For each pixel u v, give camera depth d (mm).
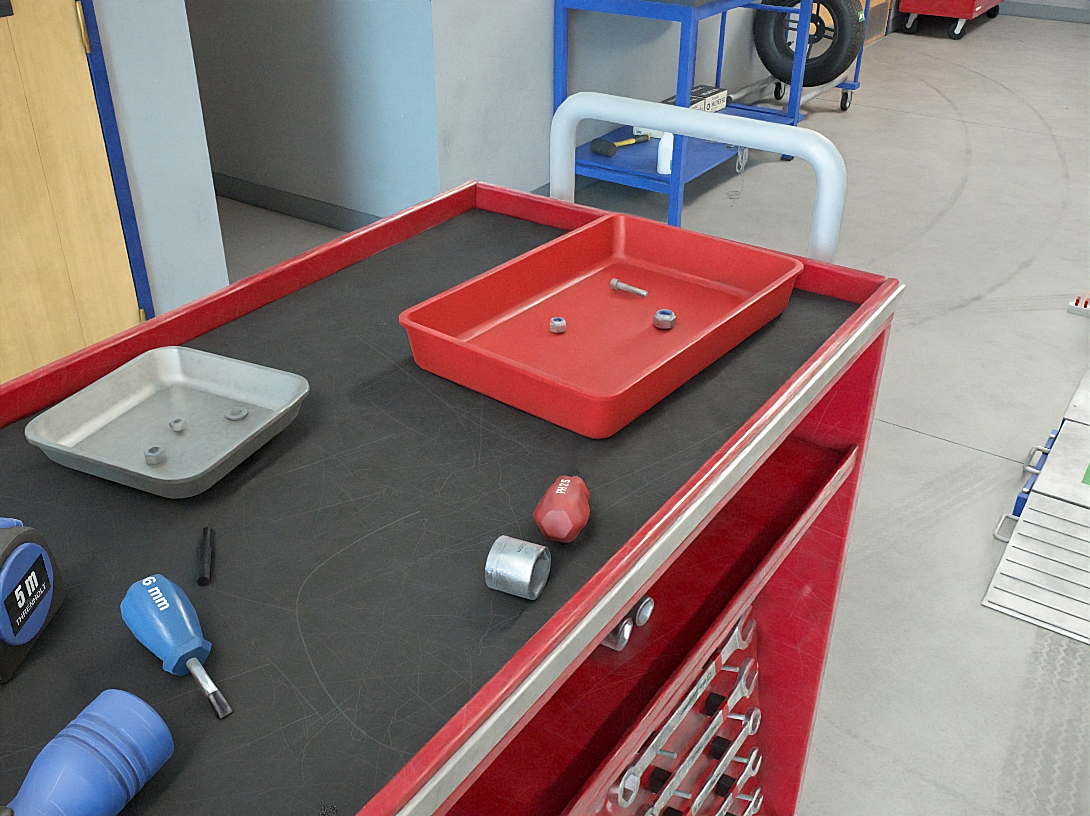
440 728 522
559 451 740
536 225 1118
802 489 966
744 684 1107
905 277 3754
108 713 472
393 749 511
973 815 1793
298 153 4086
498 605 601
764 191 4542
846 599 2268
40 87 2413
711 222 4218
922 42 7191
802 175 4730
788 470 993
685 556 882
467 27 3615
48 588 576
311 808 481
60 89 2454
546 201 1109
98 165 2593
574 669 573
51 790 445
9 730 520
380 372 838
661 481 708
